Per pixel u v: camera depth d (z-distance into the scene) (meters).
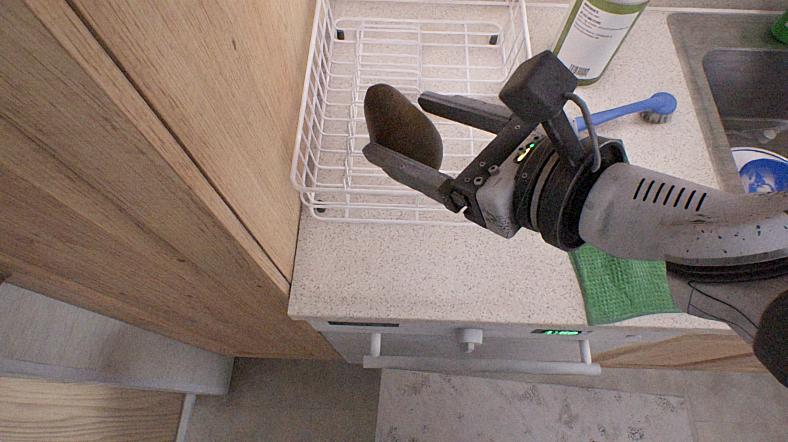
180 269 0.504
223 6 0.346
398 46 0.787
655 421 0.600
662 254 0.208
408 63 0.770
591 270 0.610
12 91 0.216
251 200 0.429
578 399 0.610
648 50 0.790
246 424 1.347
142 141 0.253
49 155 0.286
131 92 0.234
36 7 0.172
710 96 0.745
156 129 0.259
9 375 0.658
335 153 0.690
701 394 1.401
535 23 0.815
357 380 1.405
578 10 0.645
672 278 0.208
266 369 1.415
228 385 1.384
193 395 1.377
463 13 0.824
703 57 0.795
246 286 0.550
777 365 0.165
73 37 0.191
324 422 1.353
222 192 0.357
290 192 0.584
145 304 0.675
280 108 0.522
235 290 0.571
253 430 1.341
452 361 0.767
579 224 0.236
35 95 0.218
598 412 0.604
